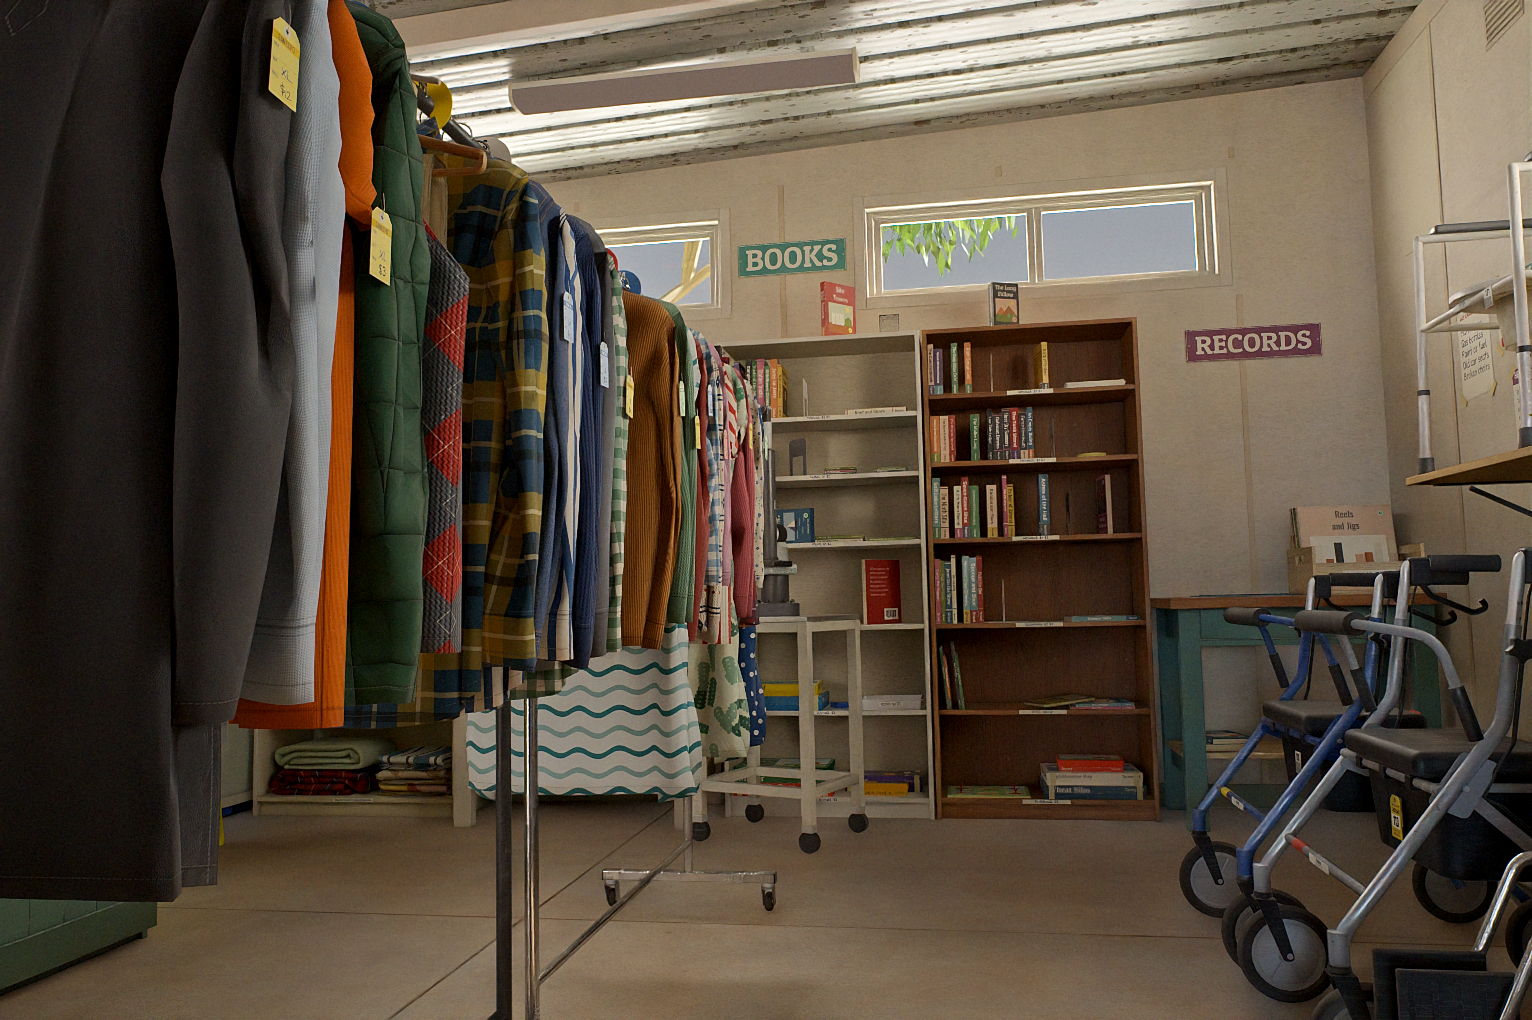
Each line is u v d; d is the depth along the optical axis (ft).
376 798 14.527
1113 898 9.952
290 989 8.018
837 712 13.964
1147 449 14.483
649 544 6.567
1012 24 12.490
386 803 14.571
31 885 2.575
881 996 7.628
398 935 9.284
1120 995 7.552
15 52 2.847
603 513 5.301
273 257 2.739
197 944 9.151
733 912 9.760
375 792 14.970
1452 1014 4.986
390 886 10.923
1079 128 14.931
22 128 2.864
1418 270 9.443
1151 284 14.602
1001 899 9.997
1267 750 12.929
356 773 14.821
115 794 2.551
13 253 2.865
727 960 8.461
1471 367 11.646
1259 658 14.056
